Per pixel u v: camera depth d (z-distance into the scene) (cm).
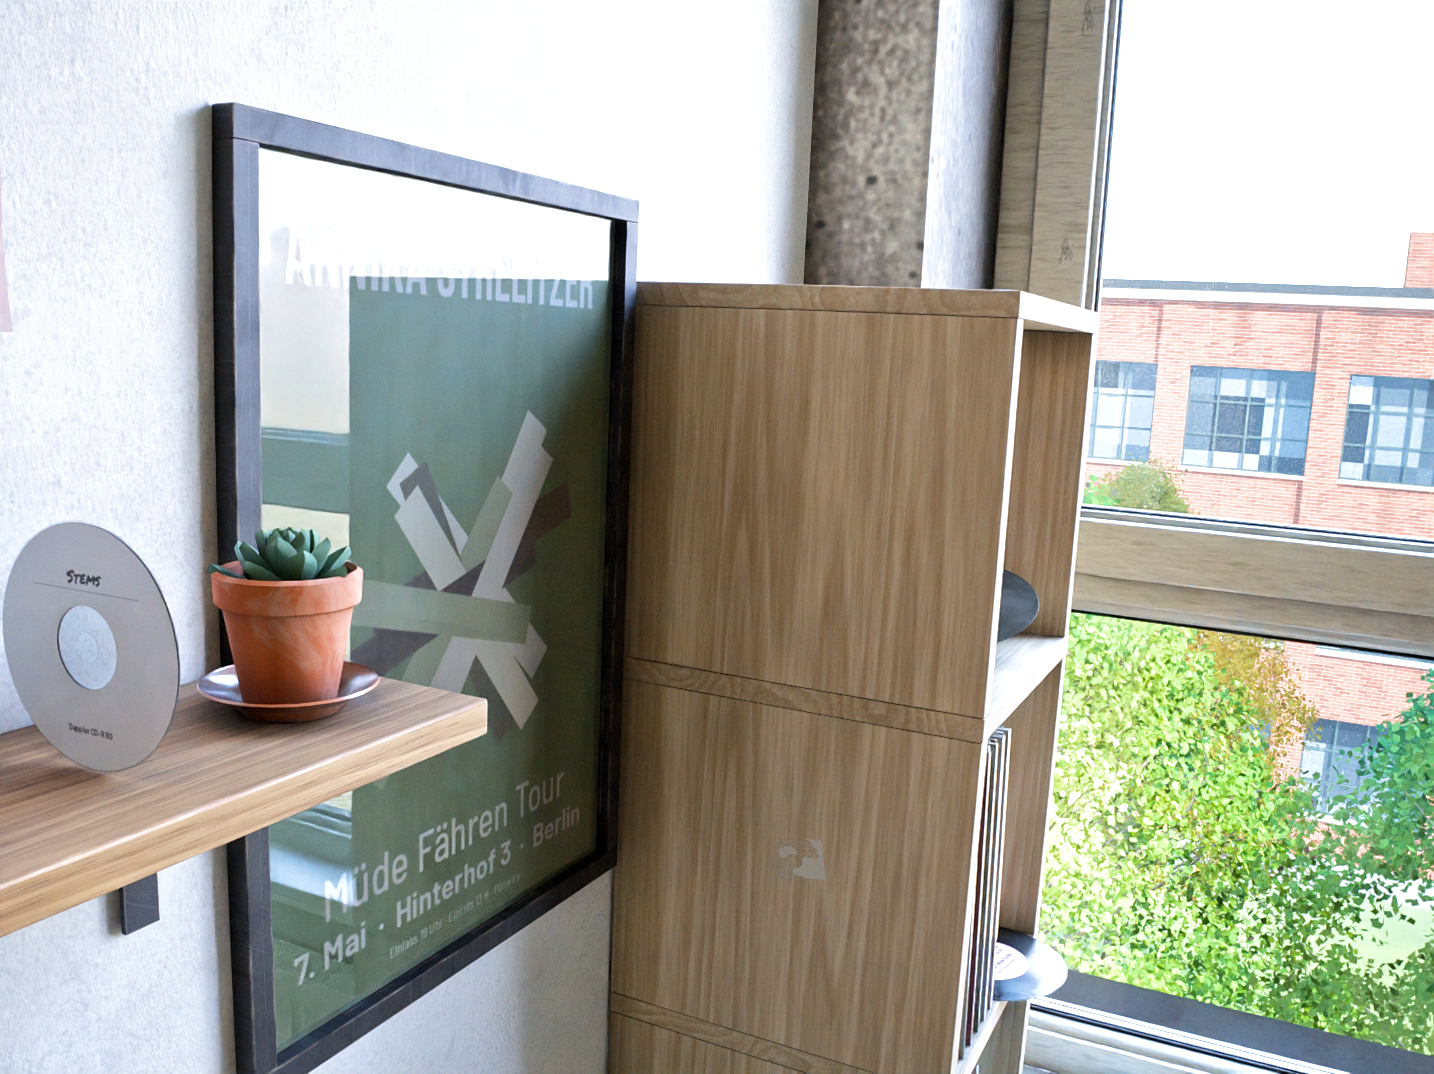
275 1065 79.6
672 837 118.2
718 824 115.7
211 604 73.1
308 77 75.0
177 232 67.8
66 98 60.6
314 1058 83.0
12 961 63.4
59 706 56.8
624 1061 124.4
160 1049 73.1
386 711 68.0
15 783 54.4
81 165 61.9
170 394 68.7
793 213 143.8
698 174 121.8
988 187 164.2
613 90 106.1
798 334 105.6
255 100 71.5
